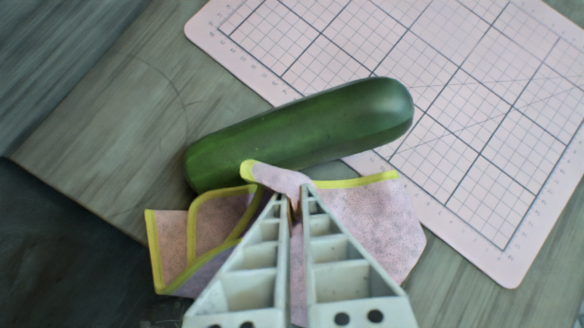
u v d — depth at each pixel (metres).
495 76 0.298
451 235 0.262
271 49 0.283
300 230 0.206
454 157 0.277
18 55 0.208
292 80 0.278
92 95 0.262
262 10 0.290
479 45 0.303
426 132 0.279
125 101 0.264
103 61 0.269
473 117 0.287
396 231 0.239
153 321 1.010
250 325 0.100
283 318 0.106
